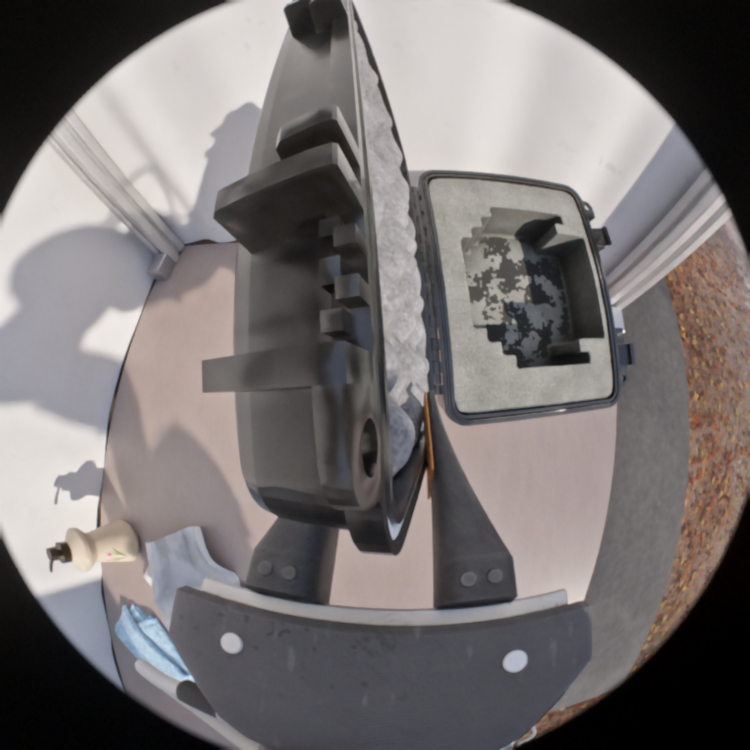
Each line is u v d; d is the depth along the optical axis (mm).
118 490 360
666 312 1193
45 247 205
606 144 161
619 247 282
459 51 127
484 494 330
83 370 329
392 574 313
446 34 113
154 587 258
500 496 327
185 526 342
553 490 321
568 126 163
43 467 239
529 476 330
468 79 153
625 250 283
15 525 163
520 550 305
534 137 195
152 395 397
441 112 196
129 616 279
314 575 67
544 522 312
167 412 388
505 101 168
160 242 404
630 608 791
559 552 297
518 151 221
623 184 193
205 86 167
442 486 85
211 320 420
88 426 346
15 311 180
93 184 236
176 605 51
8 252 144
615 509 977
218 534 338
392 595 305
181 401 390
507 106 173
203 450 369
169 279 453
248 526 339
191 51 119
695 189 123
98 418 370
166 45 102
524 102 163
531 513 317
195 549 326
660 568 822
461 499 79
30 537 187
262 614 52
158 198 346
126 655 264
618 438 1062
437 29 110
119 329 397
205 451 369
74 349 304
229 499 350
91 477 341
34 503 211
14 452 187
